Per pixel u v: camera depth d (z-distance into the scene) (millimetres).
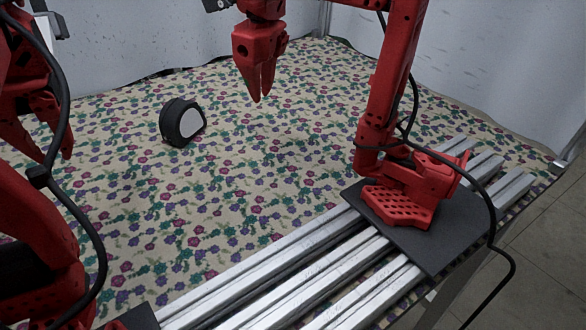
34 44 224
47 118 317
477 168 509
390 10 301
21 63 288
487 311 1118
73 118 601
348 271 374
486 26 595
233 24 756
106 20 601
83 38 600
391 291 358
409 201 425
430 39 680
